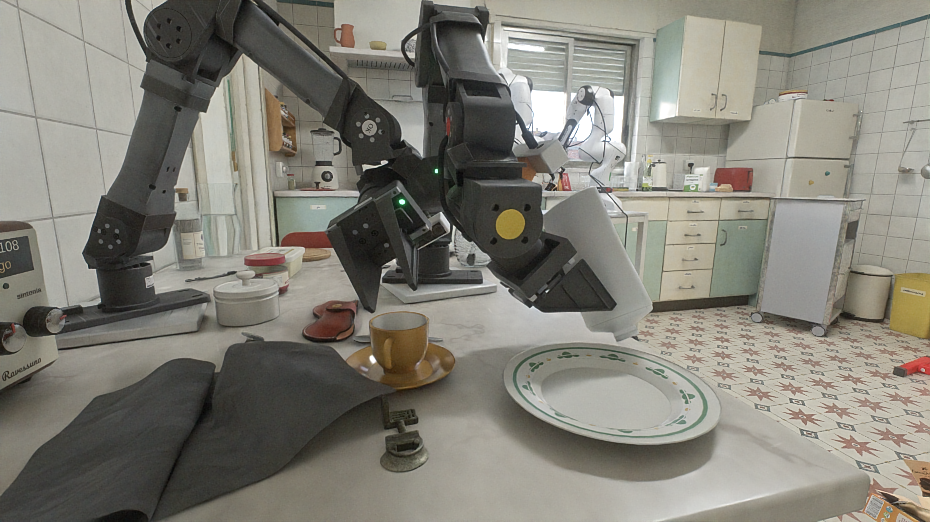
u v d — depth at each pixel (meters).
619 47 3.333
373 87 2.838
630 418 0.349
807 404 1.827
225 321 0.570
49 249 0.626
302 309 0.651
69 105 0.681
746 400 1.859
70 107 0.683
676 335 2.653
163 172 0.537
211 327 0.567
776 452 0.313
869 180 3.091
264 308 0.584
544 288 0.436
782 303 2.774
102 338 0.503
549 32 3.126
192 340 0.521
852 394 1.915
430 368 0.439
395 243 0.424
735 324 2.868
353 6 2.409
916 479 1.238
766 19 3.501
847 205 2.460
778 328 2.794
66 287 0.659
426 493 0.269
